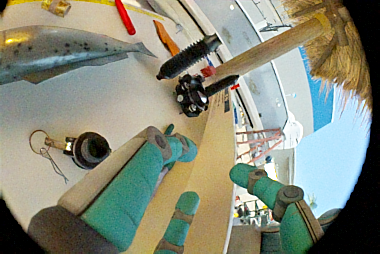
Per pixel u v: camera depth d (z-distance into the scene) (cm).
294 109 1311.5
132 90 24.6
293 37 63.8
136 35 33.8
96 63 15.7
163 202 18.6
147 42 37.4
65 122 12.3
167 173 22.7
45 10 11.0
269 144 344.9
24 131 7.2
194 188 22.9
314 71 111.2
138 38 34.1
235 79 42.1
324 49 80.8
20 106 7.3
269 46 76.9
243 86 296.3
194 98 32.5
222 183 20.2
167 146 7.1
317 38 84.4
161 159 5.6
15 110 6.6
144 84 28.3
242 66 91.9
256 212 209.1
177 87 34.3
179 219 9.4
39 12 9.9
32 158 7.0
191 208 10.7
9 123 5.5
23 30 5.3
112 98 20.0
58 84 12.8
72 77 15.0
